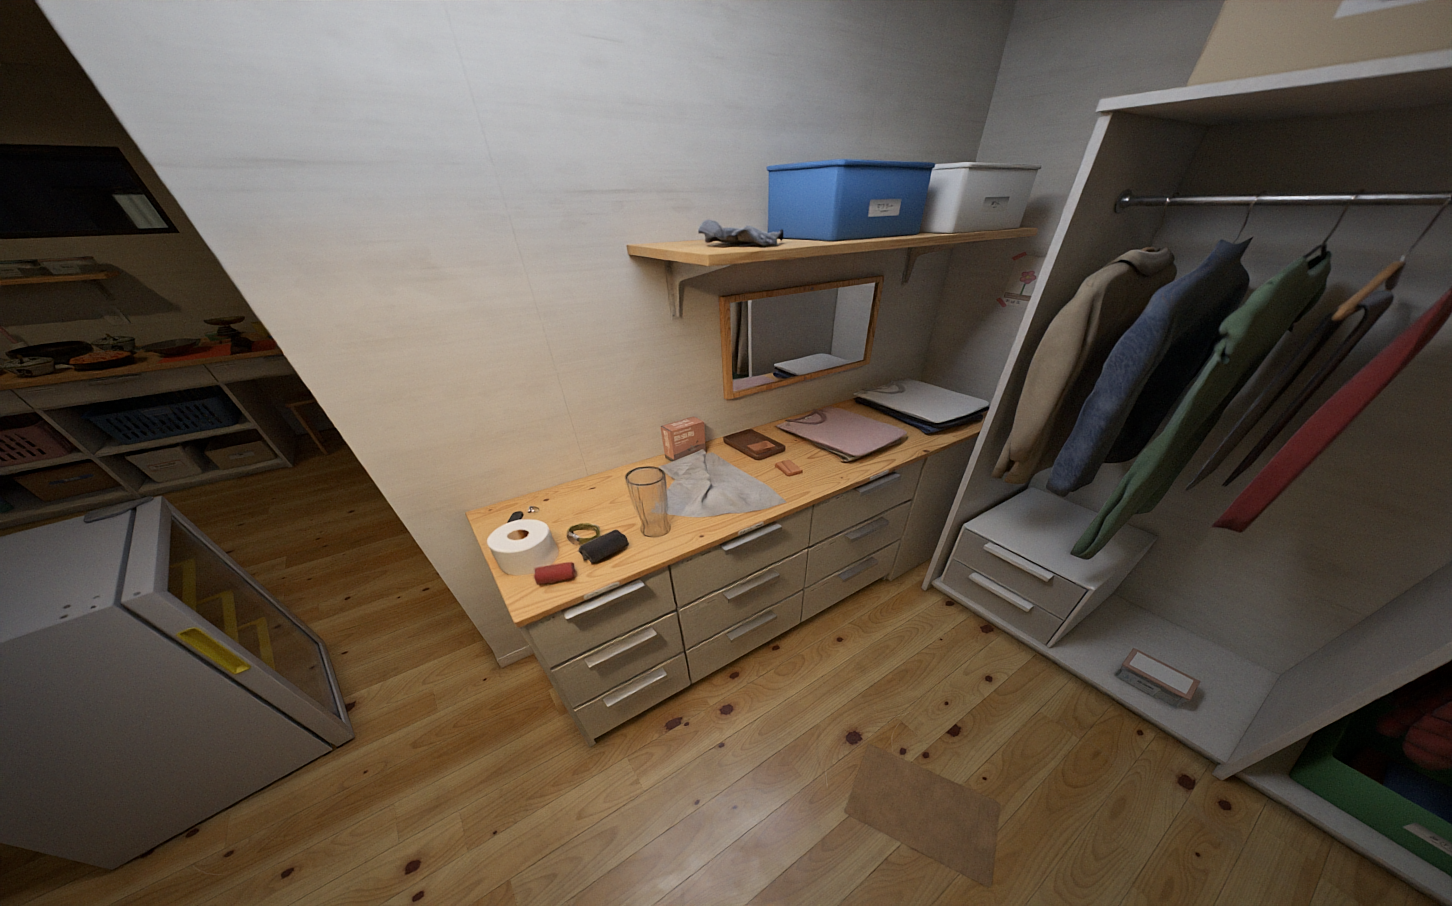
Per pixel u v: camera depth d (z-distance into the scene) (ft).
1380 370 2.424
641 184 3.264
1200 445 4.127
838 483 4.139
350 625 5.586
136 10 1.898
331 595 6.024
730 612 4.260
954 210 3.706
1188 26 3.437
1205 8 3.345
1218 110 2.870
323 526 7.336
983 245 5.164
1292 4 2.301
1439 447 3.329
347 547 6.871
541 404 3.722
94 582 2.974
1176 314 2.993
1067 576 4.447
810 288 4.504
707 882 3.420
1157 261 3.426
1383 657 3.137
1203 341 3.691
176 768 3.468
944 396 5.386
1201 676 4.633
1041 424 3.825
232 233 2.357
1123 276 3.291
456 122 2.587
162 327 8.395
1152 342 3.013
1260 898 3.290
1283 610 4.407
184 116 2.095
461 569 4.133
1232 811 3.755
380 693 4.796
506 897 3.366
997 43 4.251
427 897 3.373
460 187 2.744
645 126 3.090
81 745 3.026
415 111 2.478
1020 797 3.868
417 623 5.594
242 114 2.179
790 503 3.879
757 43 3.189
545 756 4.221
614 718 4.143
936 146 4.500
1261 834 3.617
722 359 4.442
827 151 3.903
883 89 3.880
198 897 3.395
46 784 3.002
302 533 7.187
